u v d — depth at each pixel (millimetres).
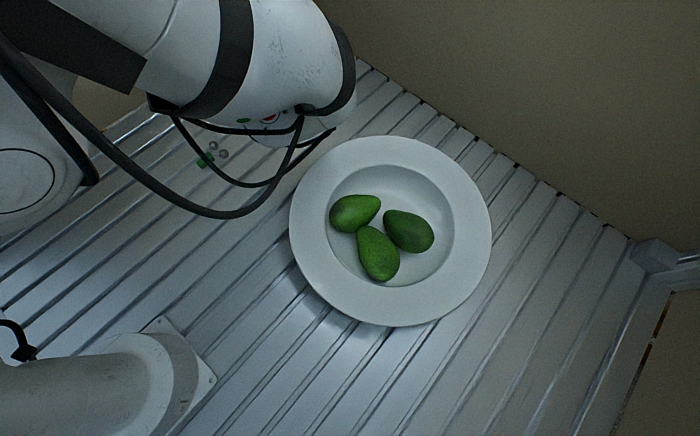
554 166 516
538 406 415
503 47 437
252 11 187
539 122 479
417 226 437
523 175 554
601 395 422
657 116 371
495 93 496
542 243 505
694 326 416
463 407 411
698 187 394
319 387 413
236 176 533
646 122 383
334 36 248
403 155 492
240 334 435
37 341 423
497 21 419
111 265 466
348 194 504
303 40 196
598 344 447
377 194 516
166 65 152
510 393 423
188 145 554
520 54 428
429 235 437
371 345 436
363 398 410
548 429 404
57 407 222
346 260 463
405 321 389
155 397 337
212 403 402
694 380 368
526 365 438
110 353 333
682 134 367
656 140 390
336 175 475
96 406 260
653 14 314
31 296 445
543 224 518
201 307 447
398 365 428
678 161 389
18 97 110
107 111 545
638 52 342
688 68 324
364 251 428
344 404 407
